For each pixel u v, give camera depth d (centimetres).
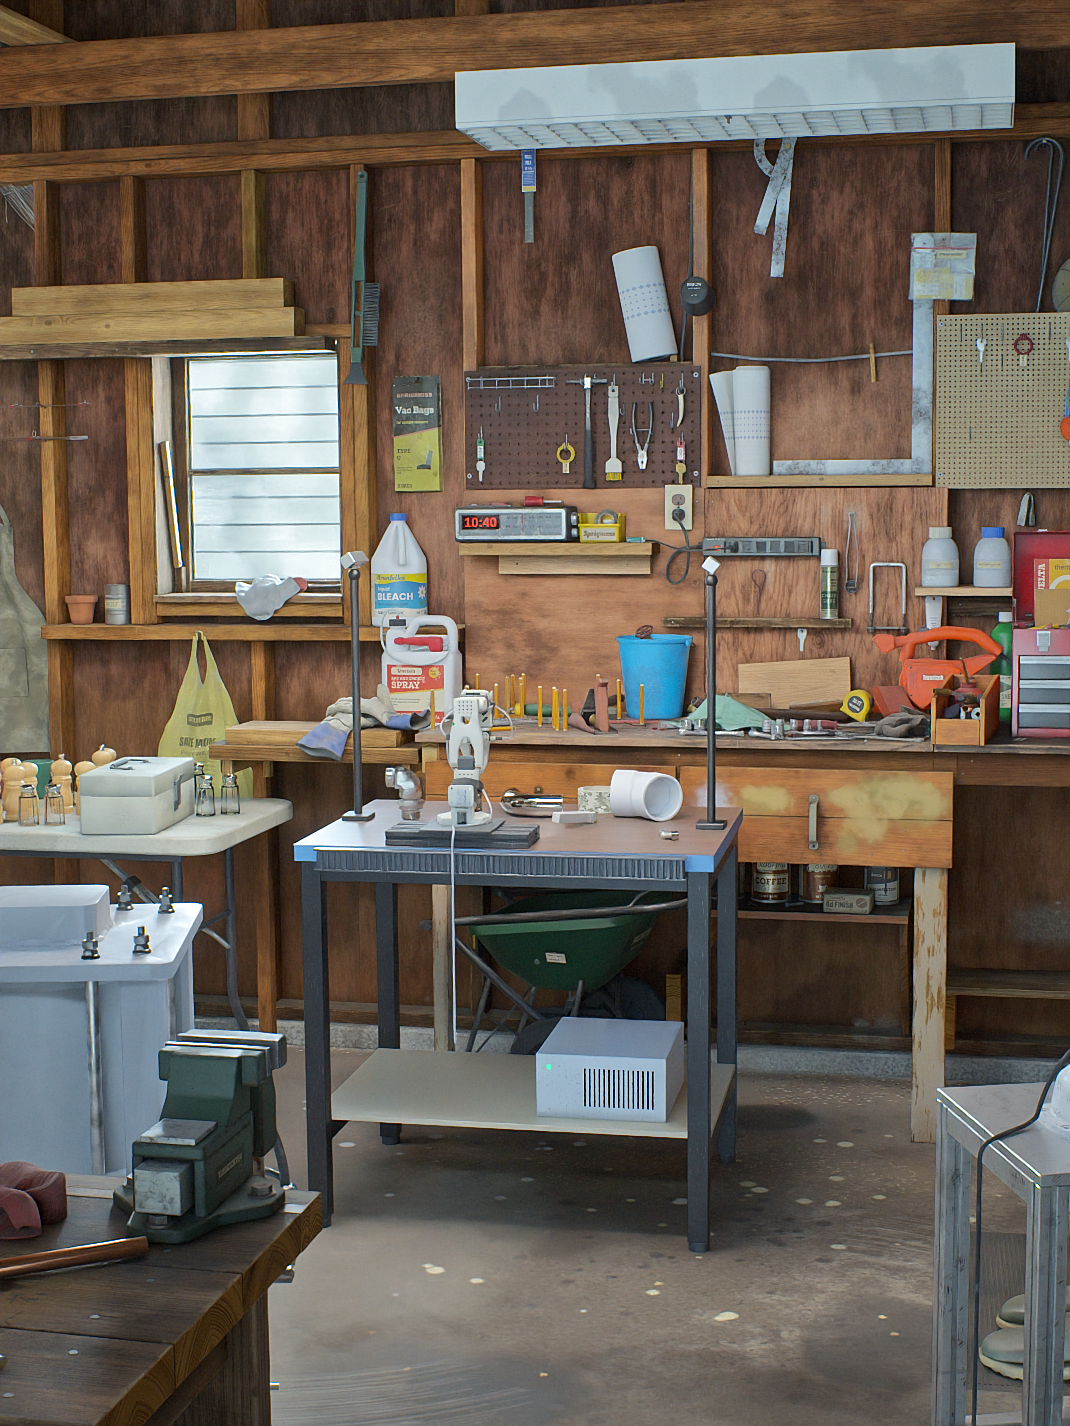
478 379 527.1
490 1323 368.7
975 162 507.0
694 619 520.3
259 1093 192.2
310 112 543.6
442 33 461.3
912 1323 366.5
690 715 499.8
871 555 513.2
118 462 566.2
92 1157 293.8
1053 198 499.7
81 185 560.2
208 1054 186.0
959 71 430.3
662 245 526.5
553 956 493.8
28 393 570.1
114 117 556.0
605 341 532.4
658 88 444.8
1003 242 507.5
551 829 424.7
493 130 460.0
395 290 543.5
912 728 471.6
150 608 559.0
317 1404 335.7
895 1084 516.3
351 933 565.3
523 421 529.8
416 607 538.3
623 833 418.9
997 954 526.2
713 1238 410.3
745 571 520.7
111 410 565.1
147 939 294.0
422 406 540.5
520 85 451.4
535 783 478.7
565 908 529.4
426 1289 385.0
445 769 483.3
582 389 525.5
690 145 513.5
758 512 518.4
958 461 506.4
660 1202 431.7
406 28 463.0
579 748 477.5
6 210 565.9
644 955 547.3
